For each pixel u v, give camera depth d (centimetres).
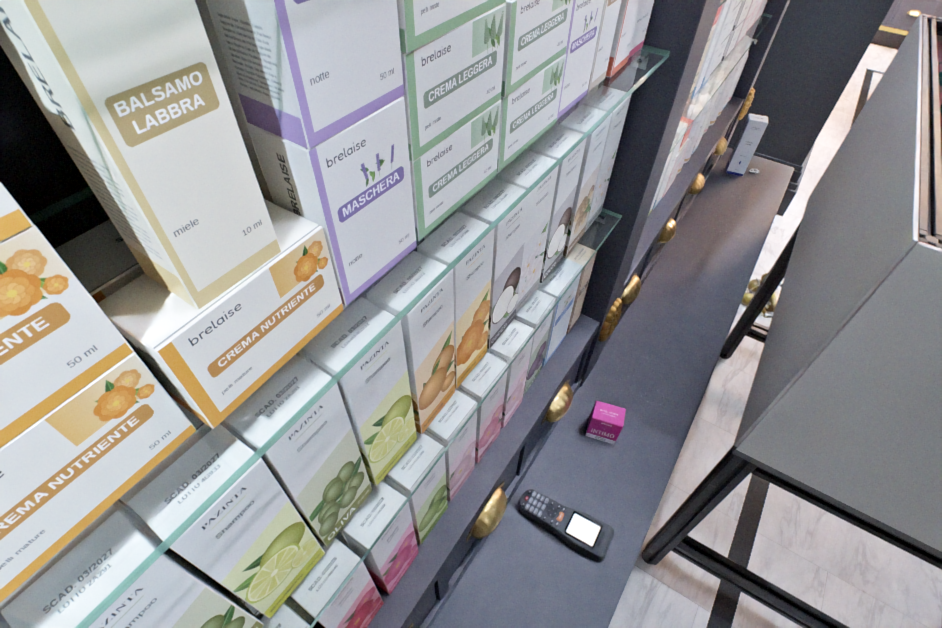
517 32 34.4
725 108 160.3
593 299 94.7
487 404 66.9
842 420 83.5
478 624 82.5
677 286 137.4
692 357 121.0
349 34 22.2
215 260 21.5
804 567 161.1
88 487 21.1
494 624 82.6
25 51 14.8
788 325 105.9
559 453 103.4
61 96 15.4
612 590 86.4
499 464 77.4
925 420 75.2
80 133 16.4
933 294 63.7
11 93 32.8
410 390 47.0
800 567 161.1
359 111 24.8
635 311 130.7
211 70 17.8
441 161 33.4
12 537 19.1
